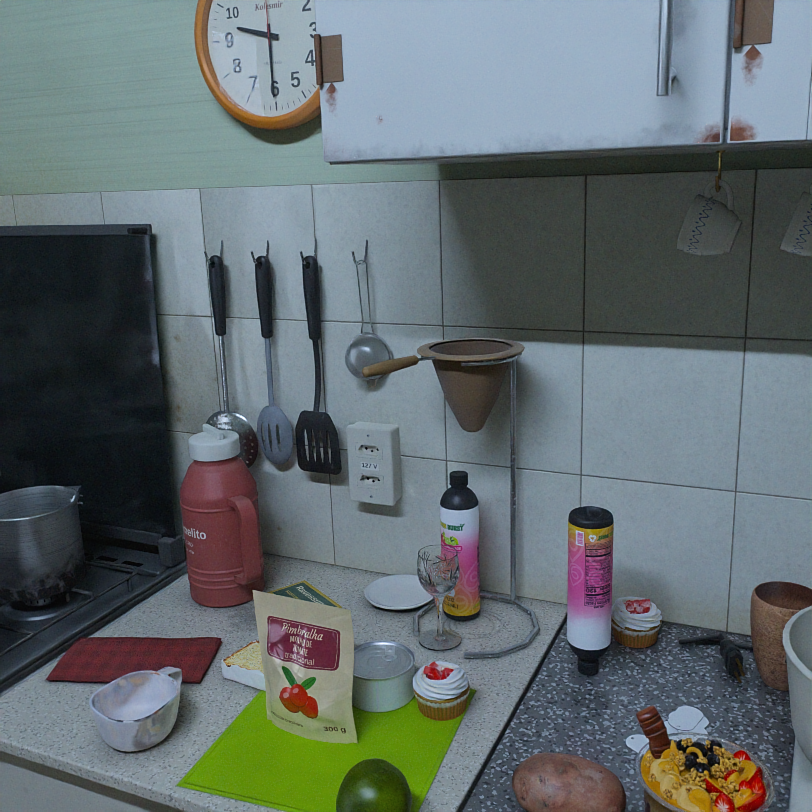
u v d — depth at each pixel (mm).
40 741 983
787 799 851
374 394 1296
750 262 1038
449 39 819
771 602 1059
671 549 1164
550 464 1206
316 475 1377
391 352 1267
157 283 1415
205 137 1318
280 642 958
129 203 1398
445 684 982
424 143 854
